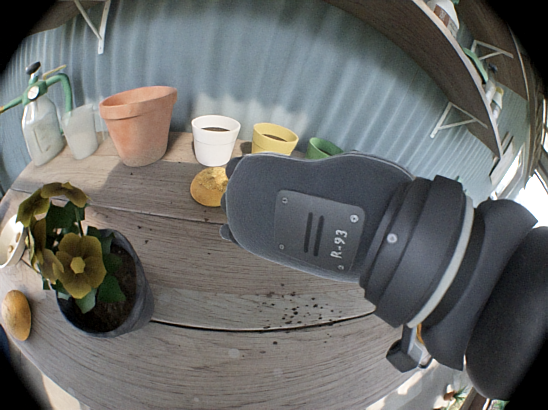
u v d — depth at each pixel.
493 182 0.562
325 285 0.212
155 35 0.186
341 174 0.064
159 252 0.180
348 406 0.101
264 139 0.287
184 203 0.238
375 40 0.228
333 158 0.070
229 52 0.264
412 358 0.063
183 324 0.138
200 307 0.156
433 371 0.622
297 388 0.117
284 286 0.198
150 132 0.224
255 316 0.166
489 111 0.124
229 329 0.150
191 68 0.283
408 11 0.073
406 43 0.174
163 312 0.138
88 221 0.162
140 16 0.130
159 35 0.189
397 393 0.542
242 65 0.295
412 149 0.464
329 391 0.116
